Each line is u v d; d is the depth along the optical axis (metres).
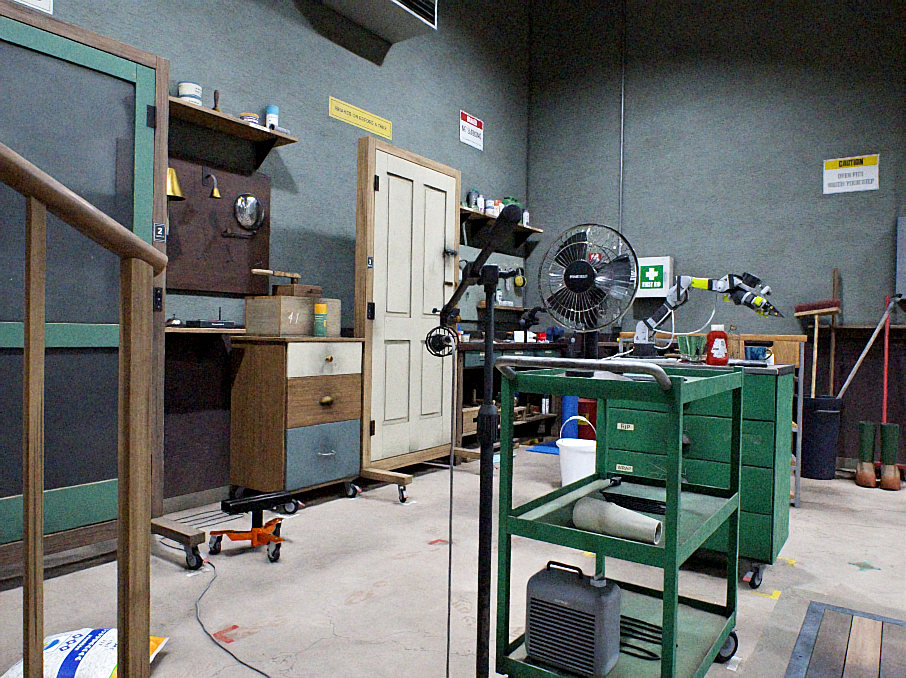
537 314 6.229
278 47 3.779
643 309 5.623
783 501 2.584
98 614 2.104
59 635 1.755
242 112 3.587
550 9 6.145
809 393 4.870
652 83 5.574
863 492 3.992
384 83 4.553
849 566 2.681
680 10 5.432
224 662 1.821
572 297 1.595
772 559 2.393
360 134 4.367
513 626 2.087
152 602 2.208
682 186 5.427
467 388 5.505
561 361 1.399
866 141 4.655
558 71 6.097
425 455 4.223
